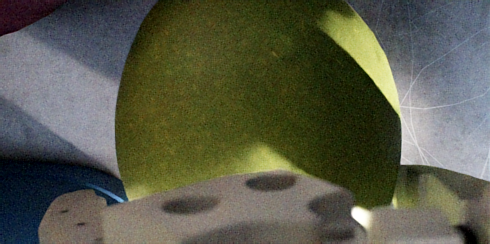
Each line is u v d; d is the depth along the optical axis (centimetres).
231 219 5.6
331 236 6.0
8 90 16.1
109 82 16.0
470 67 15.7
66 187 15.1
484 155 16.2
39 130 16.3
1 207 13.8
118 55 15.9
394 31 15.6
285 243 5.5
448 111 16.0
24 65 16.0
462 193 10.6
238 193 6.3
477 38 15.6
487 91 15.9
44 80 16.0
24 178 15.4
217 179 7.7
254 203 5.9
